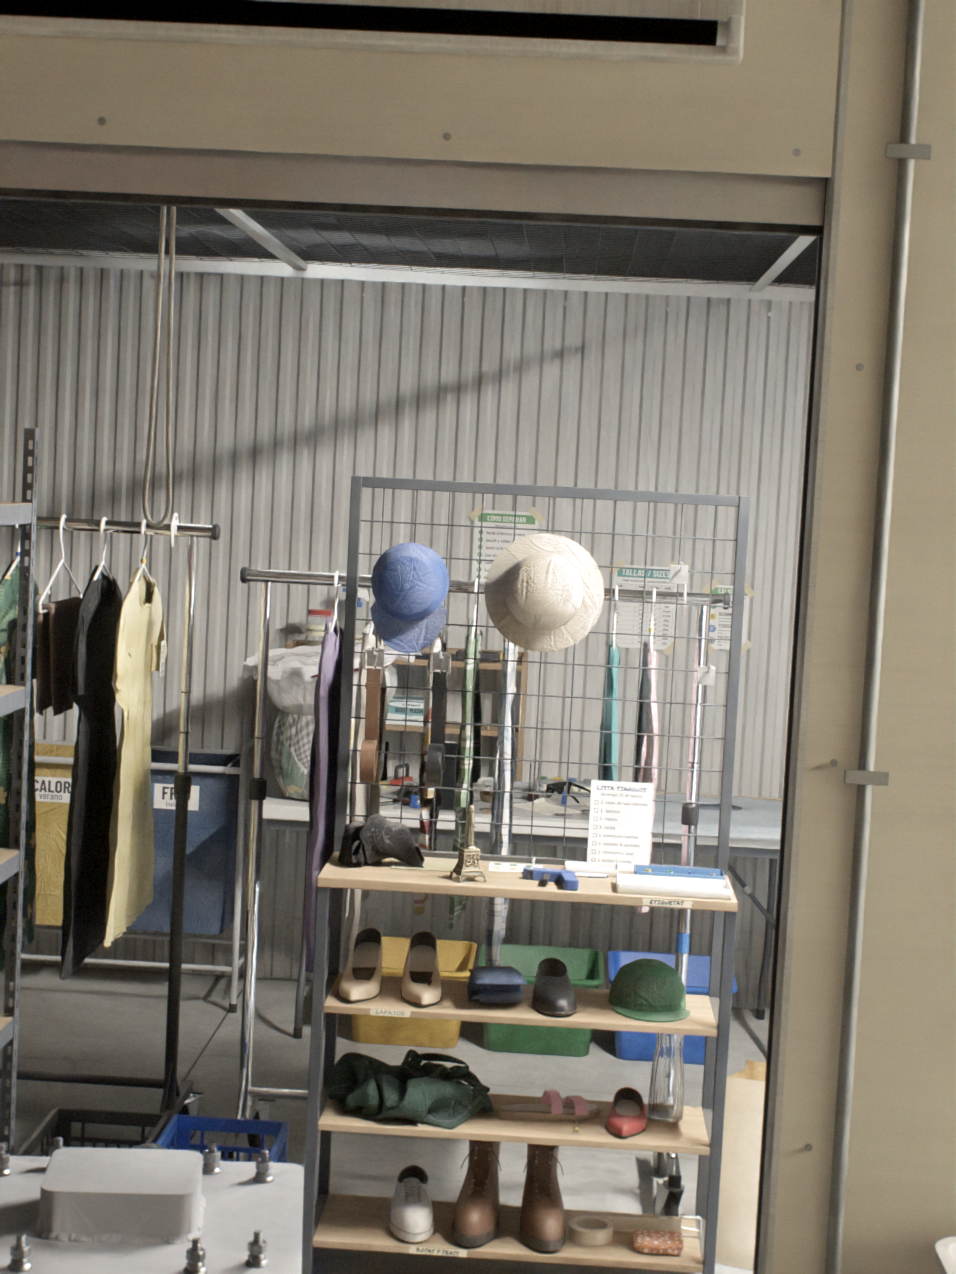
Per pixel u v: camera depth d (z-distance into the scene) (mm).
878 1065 2419
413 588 4585
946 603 2377
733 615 4718
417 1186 4679
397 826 4635
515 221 2422
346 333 7056
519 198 2415
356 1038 6507
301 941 7220
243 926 7227
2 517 4516
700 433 7034
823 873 2406
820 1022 2419
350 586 4753
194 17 2286
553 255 6291
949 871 2399
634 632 7085
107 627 5182
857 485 2372
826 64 2340
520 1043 6475
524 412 7049
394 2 2310
